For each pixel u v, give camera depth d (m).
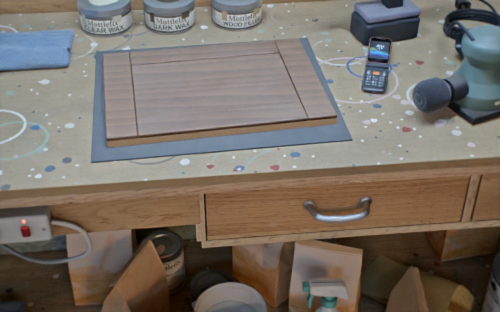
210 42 1.467
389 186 1.212
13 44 1.437
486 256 1.969
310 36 1.489
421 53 1.431
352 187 1.204
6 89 1.318
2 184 1.099
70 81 1.342
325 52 1.435
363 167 1.142
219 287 1.683
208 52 1.388
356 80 1.348
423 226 1.276
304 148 1.175
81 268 1.752
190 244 1.999
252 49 1.399
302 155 1.160
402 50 1.441
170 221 1.201
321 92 1.272
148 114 1.217
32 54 1.371
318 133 1.204
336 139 1.190
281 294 1.805
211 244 1.244
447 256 1.945
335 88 1.325
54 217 1.168
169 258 1.782
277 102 1.249
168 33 1.490
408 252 1.978
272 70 1.337
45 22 1.533
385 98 1.298
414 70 1.378
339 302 1.669
